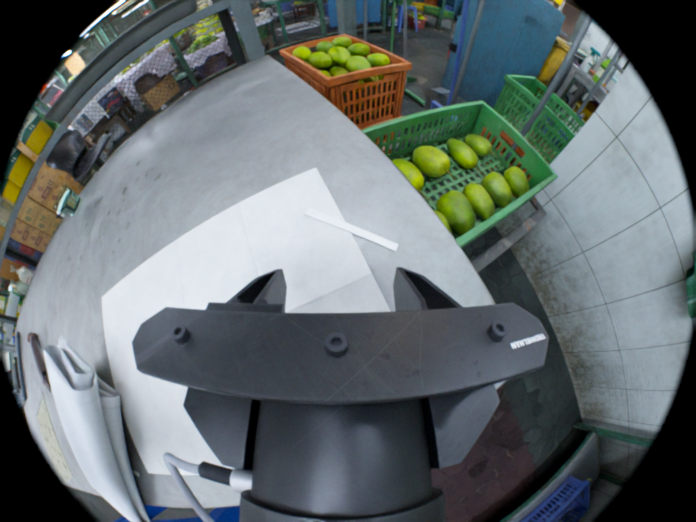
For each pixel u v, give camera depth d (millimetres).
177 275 164
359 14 1541
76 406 64
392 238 163
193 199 186
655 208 181
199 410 57
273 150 195
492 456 690
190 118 236
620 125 193
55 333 153
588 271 543
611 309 452
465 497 629
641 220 249
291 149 194
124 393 133
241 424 56
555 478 435
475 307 51
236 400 62
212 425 54
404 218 167
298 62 633
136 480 100
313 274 157
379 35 1863
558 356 795
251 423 58
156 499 95
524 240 855
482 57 852
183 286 160
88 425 68
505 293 918
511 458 667
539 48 605
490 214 514
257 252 164
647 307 269
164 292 160
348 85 618
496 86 949
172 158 211
